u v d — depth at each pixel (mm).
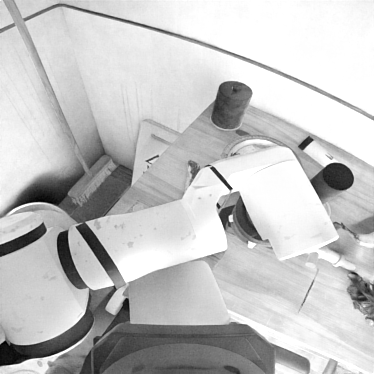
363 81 500
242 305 472
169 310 229
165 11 587
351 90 534
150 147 1138
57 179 1302
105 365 117
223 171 250
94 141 1407
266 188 255
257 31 529
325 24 443
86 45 831
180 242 226
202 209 234
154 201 561
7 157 919
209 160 624
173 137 1025
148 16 622
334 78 533
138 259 220
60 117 952
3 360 168
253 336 157
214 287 255
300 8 440
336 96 569
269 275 505
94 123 1308
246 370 88
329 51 486
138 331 160
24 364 1024
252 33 540
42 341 178
